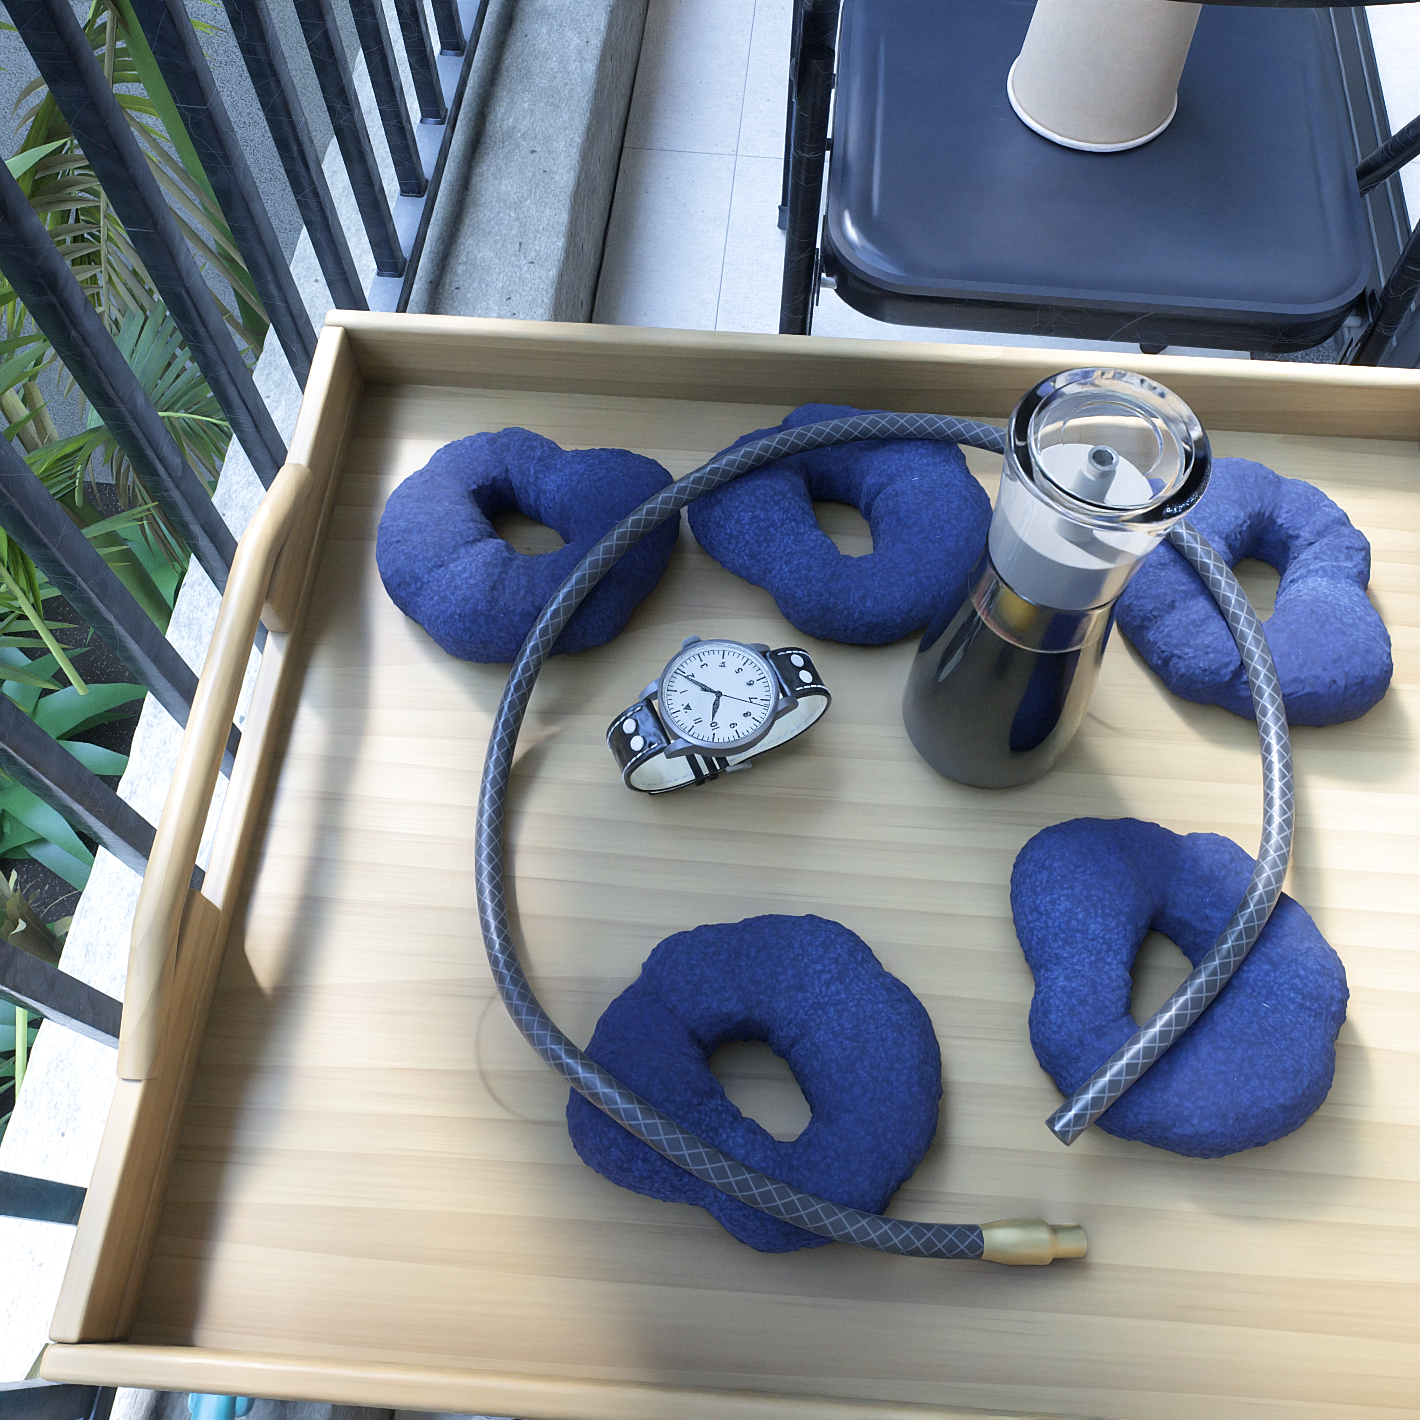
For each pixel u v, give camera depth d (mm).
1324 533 483
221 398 782
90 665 4353
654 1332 382
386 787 462
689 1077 385
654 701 478
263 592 443
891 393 530
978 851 452
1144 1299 387
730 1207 377
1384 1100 414
